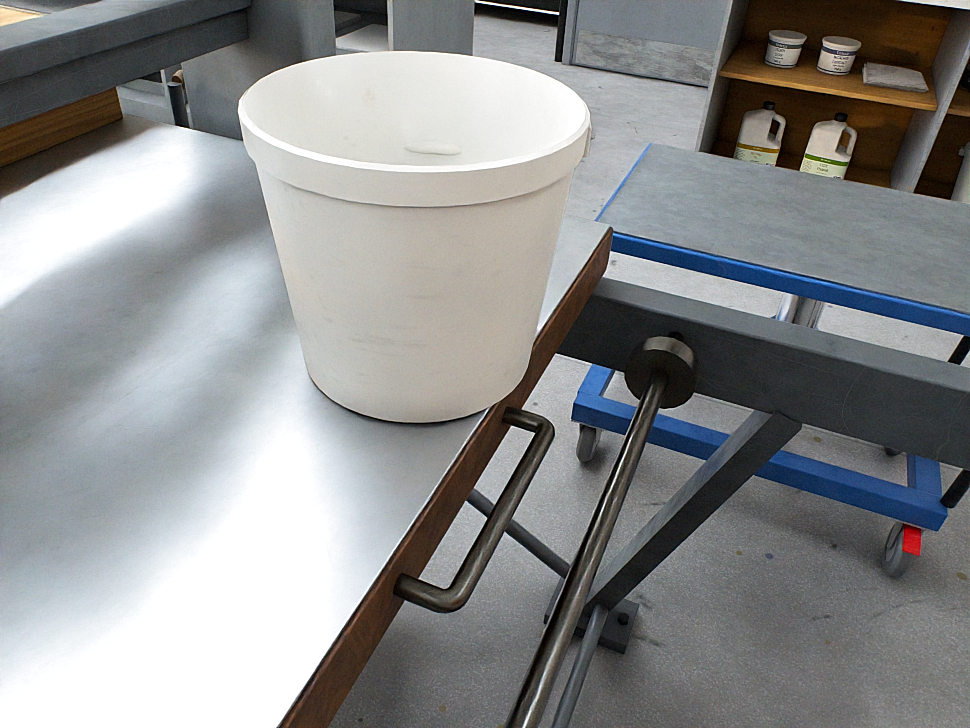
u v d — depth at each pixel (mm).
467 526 1649
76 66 857
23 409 668
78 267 859
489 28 5011
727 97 3329
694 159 1722
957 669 1431
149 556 551
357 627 527
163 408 678
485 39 4791
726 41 2734
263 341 765
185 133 1186
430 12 2950
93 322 776
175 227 944
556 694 1353
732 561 1608
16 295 808
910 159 2827
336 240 556
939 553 1653
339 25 3226
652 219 1469
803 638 1468
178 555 553
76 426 654
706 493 1132
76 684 472
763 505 1740
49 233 917
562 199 607
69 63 848
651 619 1486
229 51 1136
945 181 3173
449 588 574
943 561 1636
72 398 683
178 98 1435
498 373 672
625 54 4279
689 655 1428
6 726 450
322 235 560
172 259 883
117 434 649
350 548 565
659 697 1358
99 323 776
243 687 476
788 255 1379
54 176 1042
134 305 804
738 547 1639
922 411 929
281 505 595
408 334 604
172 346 751
